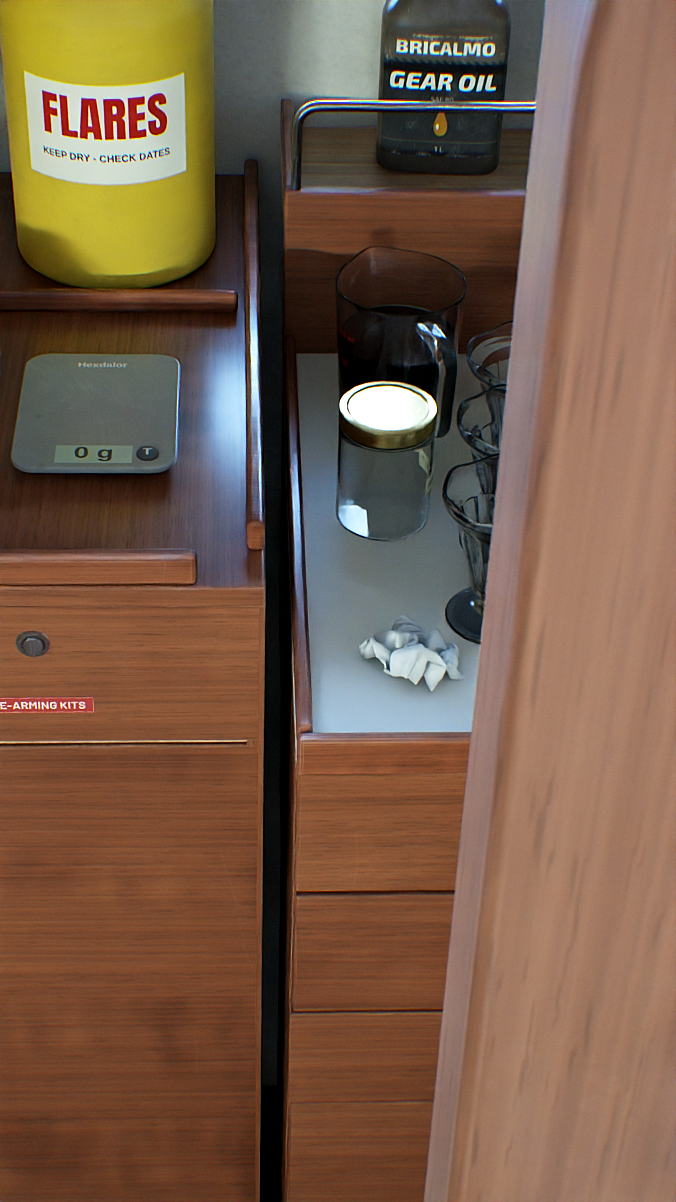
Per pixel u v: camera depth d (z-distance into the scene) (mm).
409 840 1476
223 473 1511
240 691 1478
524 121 1911
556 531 239
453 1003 320
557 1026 301
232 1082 1783
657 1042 305
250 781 1539
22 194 1707
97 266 1705
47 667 1454
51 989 1689
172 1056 1756
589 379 225
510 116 1907
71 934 1645
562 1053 305
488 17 1721
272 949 2195
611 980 295
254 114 1897
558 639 251
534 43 1865
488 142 1797
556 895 282
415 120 1782
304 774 1399
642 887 282
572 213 212
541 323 226
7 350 1644
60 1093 1783
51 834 1568
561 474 234
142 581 1391
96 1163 1854
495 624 267
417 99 1769
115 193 1661
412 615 1522
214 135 1728
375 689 1451
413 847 1481
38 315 1692
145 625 1432
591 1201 331
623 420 229
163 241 1706
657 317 220
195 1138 1835
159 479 1502
